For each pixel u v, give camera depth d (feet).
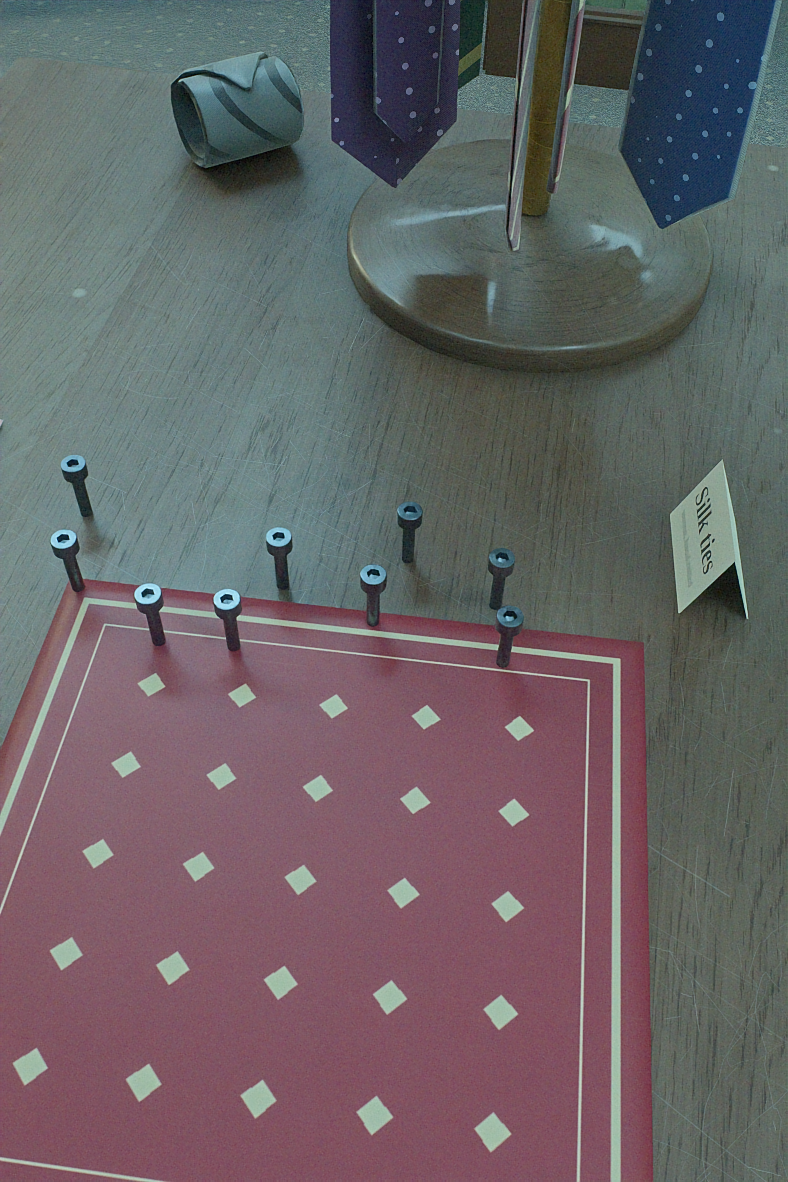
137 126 2.875
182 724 1.750
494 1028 1.467
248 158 2.790
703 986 1.509
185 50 8.966
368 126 2.195
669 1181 1.358
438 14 2.003
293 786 1.685
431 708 1.778
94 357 2.300
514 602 1.918
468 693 1.797
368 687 1.801
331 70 2.095
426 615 1.896
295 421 2.192
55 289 2.440
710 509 1.921
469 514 2.045
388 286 2.367
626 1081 1.429
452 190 2.552
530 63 1.859
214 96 2.601
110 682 1.797
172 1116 1.392
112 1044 1.445
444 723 1.761
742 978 1.517
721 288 2.492
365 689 1.798
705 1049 1.457
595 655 1.850
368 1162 1.364
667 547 2.004
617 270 2.382
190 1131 1.382
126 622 1.873
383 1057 1.441
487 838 1.638
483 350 2.278
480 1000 1.490
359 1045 1.450
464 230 2.441
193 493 2.064
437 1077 1.427
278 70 2.664
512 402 2.239
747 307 2.450
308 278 2.484
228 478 2.090
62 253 2.524
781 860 1.627
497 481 2.100
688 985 1.509
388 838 1.635
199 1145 1.372
